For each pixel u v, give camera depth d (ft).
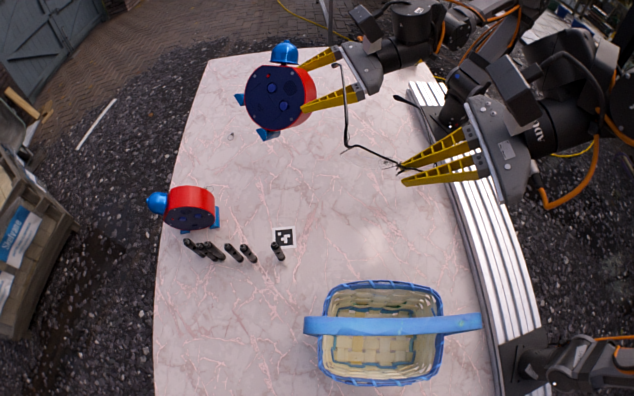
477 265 1.564
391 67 1.221
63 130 5.783
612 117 0.431
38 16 5.654
